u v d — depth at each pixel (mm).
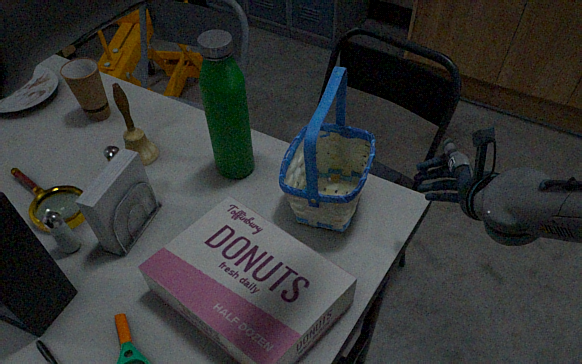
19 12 150
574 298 1647
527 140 2103
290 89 2339
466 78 2186
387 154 2068
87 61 978
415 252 1769
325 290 696
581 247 1769
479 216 577
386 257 818
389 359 1531
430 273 1715
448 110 1110
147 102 1070
